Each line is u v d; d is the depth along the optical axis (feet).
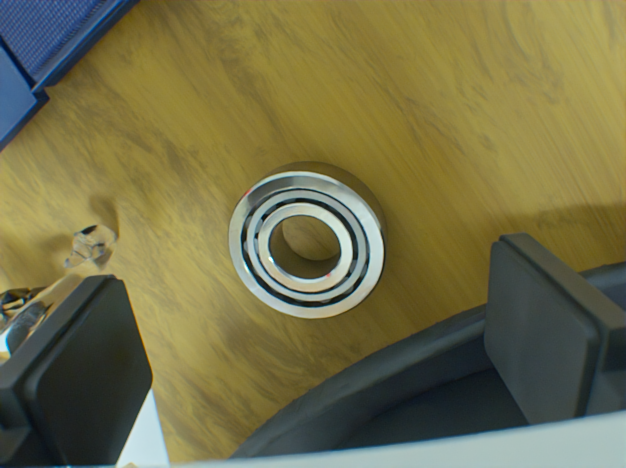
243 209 0.433
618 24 0.352
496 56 0.384
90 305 0.266
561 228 0.435
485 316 0.362
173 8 0.421
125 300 0.307
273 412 0.620
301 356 0.567
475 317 0.370
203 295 0.558
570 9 0.356
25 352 0.213
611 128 0.388
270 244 0.450
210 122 0.463
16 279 0.619
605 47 0.362
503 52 0.382
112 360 0.276
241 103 0.448
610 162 0.400
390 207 0.463
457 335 0.361
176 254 0.540
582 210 0.424
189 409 0.654
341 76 0.419
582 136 0.396
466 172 0.432
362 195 0.413
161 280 0.562
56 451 0.208
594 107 0.384
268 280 0.469
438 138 0.425
